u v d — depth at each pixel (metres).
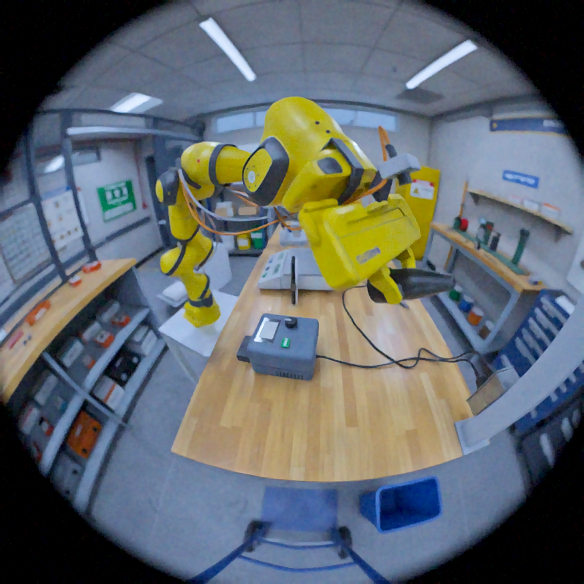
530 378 0.148
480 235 1.425
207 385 0.441
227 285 2.540
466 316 1.563
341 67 1.176
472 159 1.496
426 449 0.272
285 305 0.724
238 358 0.507
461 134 1.524
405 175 0.159
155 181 3.187
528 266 0.981
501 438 0.646
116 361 1.145
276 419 0.375
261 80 1.491
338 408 0.393
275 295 0.779
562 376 0.084
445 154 2.008
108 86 0.616
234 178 0.396
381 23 0.425
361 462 0.280
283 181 0.242
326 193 0.205
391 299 0.207
